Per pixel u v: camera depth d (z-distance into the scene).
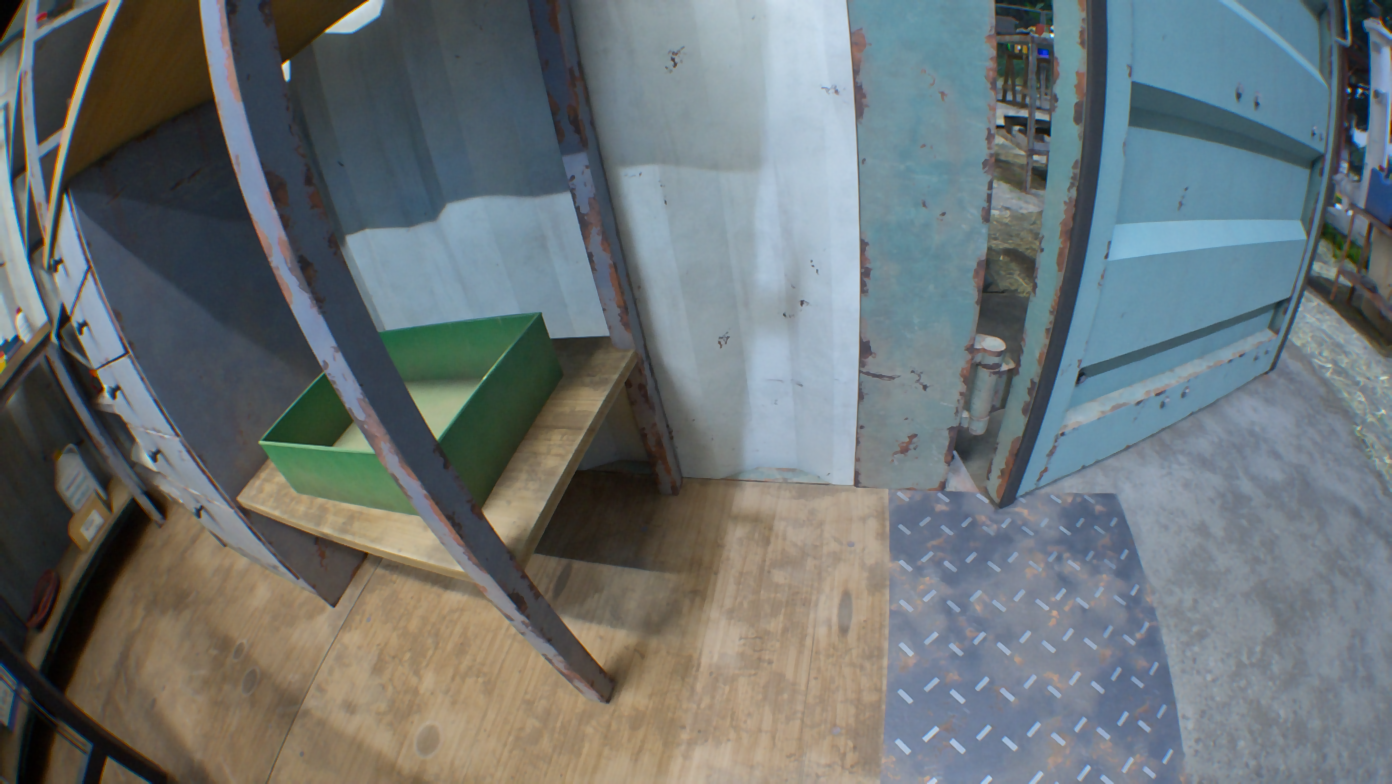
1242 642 0.472
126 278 0.323
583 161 0.530
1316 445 0.691
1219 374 0.784
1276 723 0.346
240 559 0.847
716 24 0.468
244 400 0.575
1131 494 0.746
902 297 0.620
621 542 0.830
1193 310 0.631
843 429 0.787
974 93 0.436
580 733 0.577
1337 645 0.365
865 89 0.462
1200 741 0.394
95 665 0.483
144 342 0.374
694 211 0.616
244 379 0.573
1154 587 0.601
